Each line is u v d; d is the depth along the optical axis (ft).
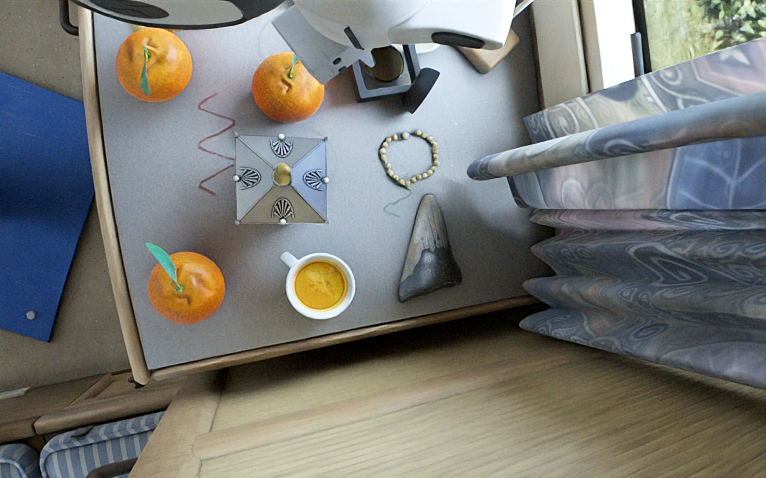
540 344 1.930
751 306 1.007
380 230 1.831
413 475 0.990
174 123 1.458
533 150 1.445
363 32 0.844
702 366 1.135
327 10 0.759
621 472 0.914
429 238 1.878
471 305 2.052
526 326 1.934
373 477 0.991
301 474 1.026
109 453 2.253
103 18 1.303
